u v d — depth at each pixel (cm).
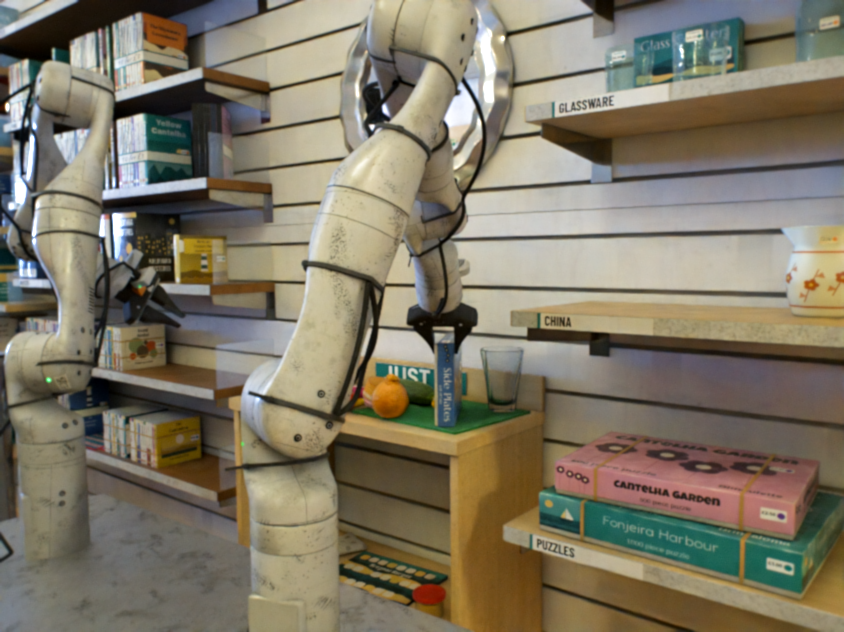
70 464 105.7
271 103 185.7
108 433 215.9
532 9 136.7
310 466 76.1
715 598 92.8
